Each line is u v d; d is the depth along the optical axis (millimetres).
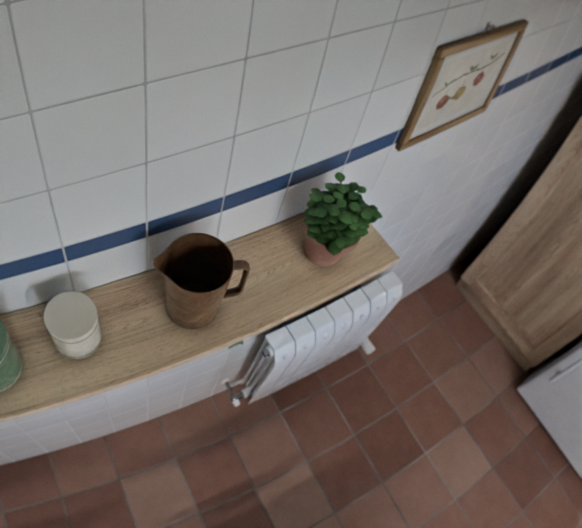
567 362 1310
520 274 1627
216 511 1431
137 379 725
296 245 913
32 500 1485
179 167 727
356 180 991
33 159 613
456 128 1059
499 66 942
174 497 1489
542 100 1259
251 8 585
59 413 1321
